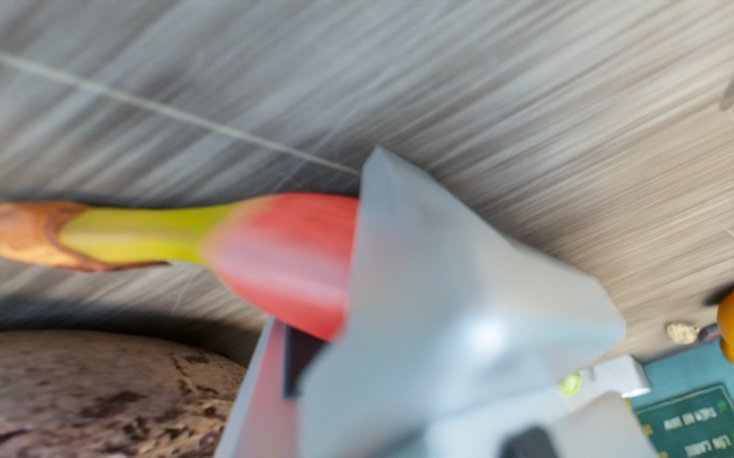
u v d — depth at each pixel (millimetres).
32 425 53
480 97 52
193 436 70
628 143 71
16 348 58
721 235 133
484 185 70
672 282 171
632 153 74
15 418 52
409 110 51
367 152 55
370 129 52
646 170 81
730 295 210
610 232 104
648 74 57
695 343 470
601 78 55
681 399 508
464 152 61
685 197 98
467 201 72
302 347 56
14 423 52
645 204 95
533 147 64
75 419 57
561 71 52
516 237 91
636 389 336
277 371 52
